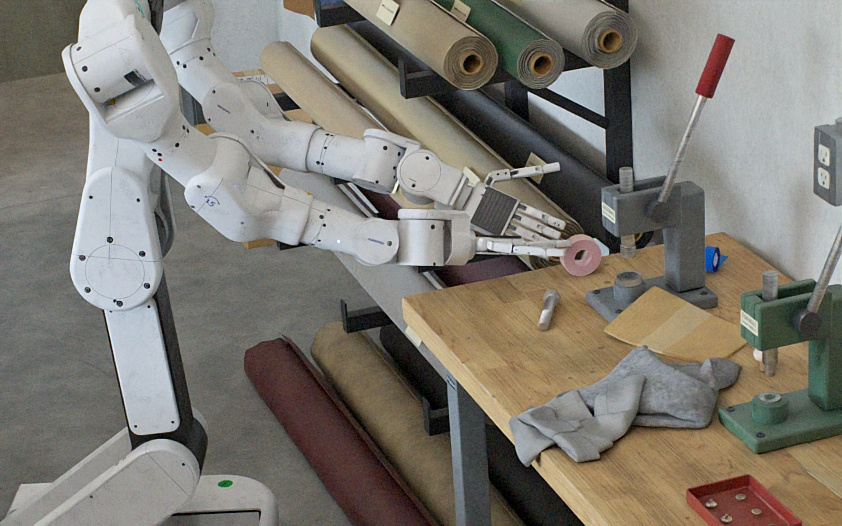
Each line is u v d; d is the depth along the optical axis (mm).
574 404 3053
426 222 3394
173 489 3683
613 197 3293
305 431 4805
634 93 4002
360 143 3555
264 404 5171
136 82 3220
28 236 6351
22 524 3896
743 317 2916
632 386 3027
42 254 6205
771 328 2881
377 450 4659
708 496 2807
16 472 4921
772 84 3448
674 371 3059
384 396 4891
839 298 2912
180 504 3694
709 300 3377
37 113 7483
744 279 3483
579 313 3399
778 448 2922
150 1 3374
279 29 6605
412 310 3461
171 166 3307
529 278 3547
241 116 3576
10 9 7777
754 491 2811
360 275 4664
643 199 3301
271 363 5117
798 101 3372
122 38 3188
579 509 2857
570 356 3250
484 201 3534
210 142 3342
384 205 5002
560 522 4304
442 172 3505
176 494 3686
